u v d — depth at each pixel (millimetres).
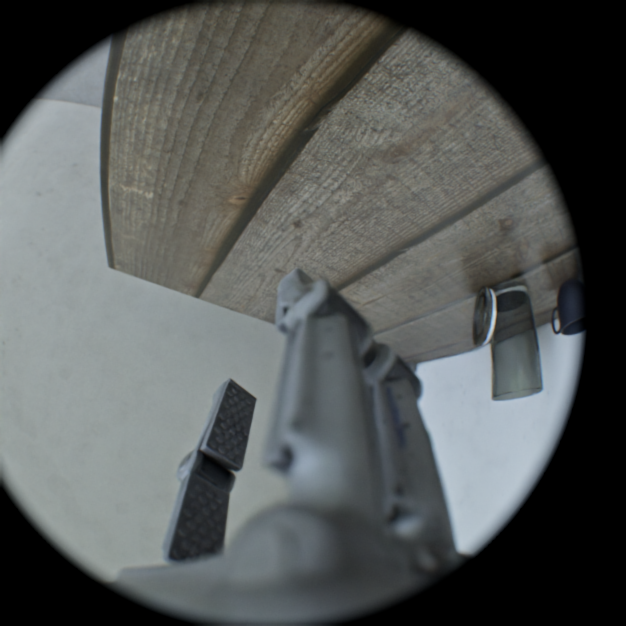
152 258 491
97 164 768
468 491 470
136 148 261
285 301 85
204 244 429
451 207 262
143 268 532
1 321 513
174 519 65
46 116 694
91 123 791
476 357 615
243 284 529
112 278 711
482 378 574
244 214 354
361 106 188
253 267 470
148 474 602
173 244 440
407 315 525
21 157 620
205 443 96
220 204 342
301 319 65
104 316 674
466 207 253
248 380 807
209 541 63
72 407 565
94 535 462
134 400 650
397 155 226
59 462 497
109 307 687
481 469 466
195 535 62
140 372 679
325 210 322
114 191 331
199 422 709
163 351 724
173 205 353
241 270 485
